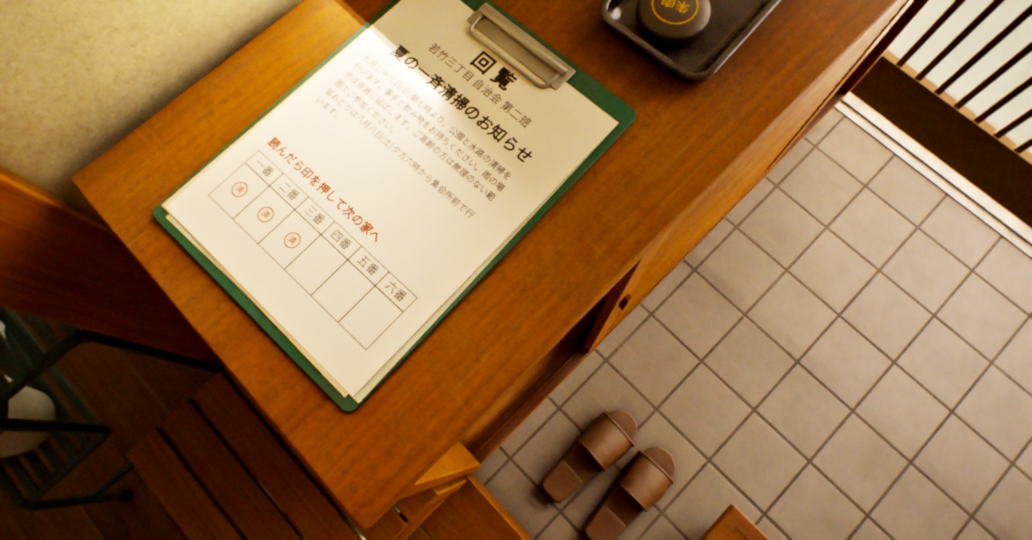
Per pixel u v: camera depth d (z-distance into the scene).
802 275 1.619
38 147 0.528
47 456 1.059
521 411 1.368
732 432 1.510
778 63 0.565
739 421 1.517
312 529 0.893
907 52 1.535
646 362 1.563
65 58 0.491
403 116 0.553
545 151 0.540
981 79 1.465
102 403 1.371
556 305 0.505
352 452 0.475
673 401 1.534
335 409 0.485
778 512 1.456
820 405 1.524
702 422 1.518
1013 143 1.514
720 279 1.621
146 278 0.725
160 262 0.523
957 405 1.517
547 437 1.516
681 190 0.532
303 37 0.585
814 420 1.514
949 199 1.671
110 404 1.370
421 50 0.572
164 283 0.518
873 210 1.667
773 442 1.501
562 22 0.583
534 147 0.541
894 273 1.615
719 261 1.635
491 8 0.582
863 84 1.700
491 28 0.576
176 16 0.535
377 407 0.485
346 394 0.484
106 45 0.508
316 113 0.555
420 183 0.534
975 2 1.352
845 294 1.602
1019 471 1.470
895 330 1.573
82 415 1.078
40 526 1.300
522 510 1.470
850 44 0.570
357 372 0.488
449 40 0.574
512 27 0.575
